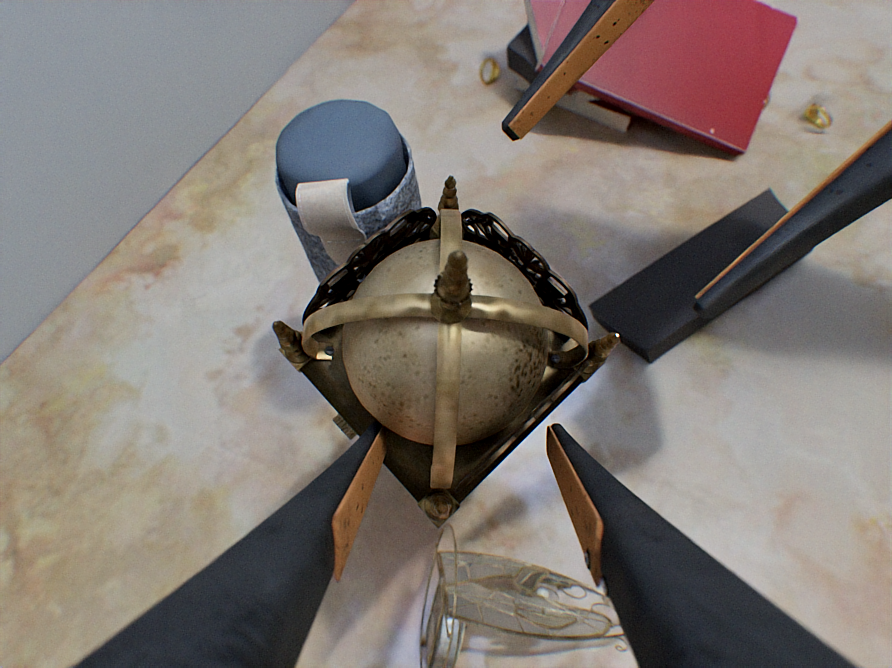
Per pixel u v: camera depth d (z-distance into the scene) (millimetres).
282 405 398
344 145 238
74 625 339
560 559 331
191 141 517
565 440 154
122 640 71
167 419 401
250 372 414
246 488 371
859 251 416
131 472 384
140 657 68
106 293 464
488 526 344
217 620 75
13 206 404
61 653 332
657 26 452
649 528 101
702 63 454
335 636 322
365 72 577
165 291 459
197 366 421
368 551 344
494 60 538
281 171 241
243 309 443
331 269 277
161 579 347
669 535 98
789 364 378
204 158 535
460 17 609
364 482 136
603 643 308
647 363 388
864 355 376
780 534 327
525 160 494
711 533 330
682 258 399
